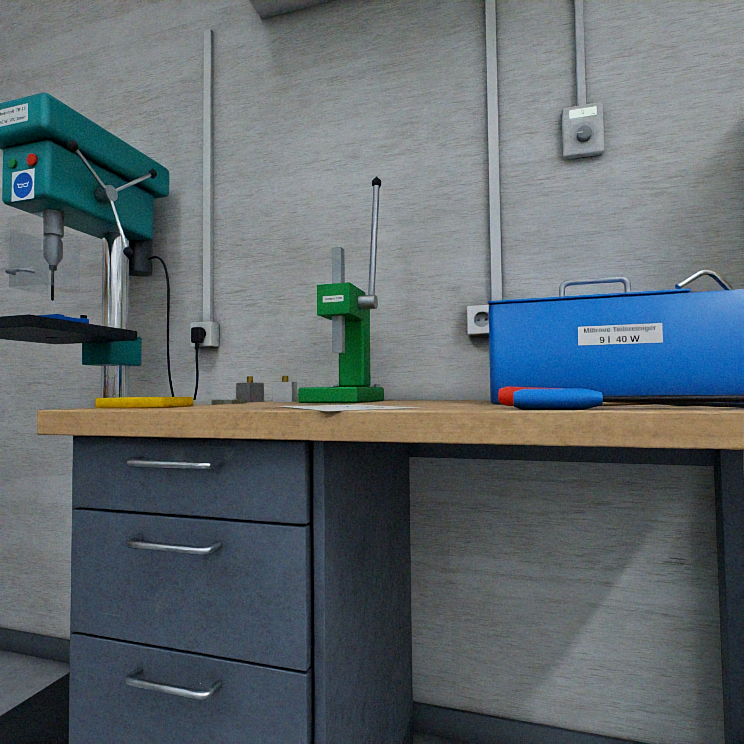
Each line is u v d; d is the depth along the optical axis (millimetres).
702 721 1083
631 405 716
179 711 730
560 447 1115
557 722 1169
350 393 1047
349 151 1380
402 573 1138
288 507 690
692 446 520
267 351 1434
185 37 1560
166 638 741
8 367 1734
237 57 1500
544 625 1185
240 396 1236
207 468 699
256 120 1473
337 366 1367
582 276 1188
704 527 1095
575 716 1158
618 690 1134
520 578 1205
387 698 990
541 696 1182
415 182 1320
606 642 1144
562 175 1210
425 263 1304
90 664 782
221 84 1514
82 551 795
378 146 1355
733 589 991
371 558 906
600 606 1151
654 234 1146
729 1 1118
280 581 689
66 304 1666
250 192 1470
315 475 699
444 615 1256
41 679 1505
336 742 718
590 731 1148
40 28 1748
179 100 1558
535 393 592
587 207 1191
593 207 1187
